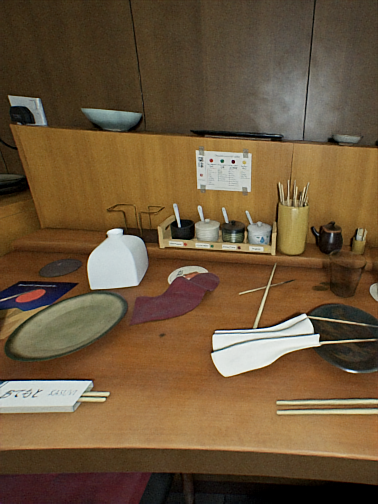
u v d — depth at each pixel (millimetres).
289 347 390
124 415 322
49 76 795
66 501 440
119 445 296
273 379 376
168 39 755
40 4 736
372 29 739
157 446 296
